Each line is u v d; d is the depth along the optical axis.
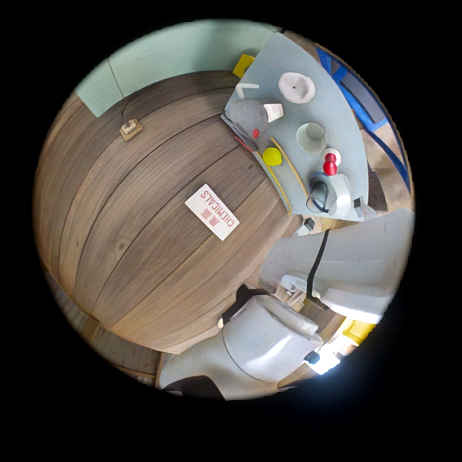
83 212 0.168
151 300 0.286
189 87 0.271
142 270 0.284
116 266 0.238
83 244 0.161
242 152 0.402
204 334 0.398
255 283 0.487
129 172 0.256
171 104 0.267
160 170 0.297
